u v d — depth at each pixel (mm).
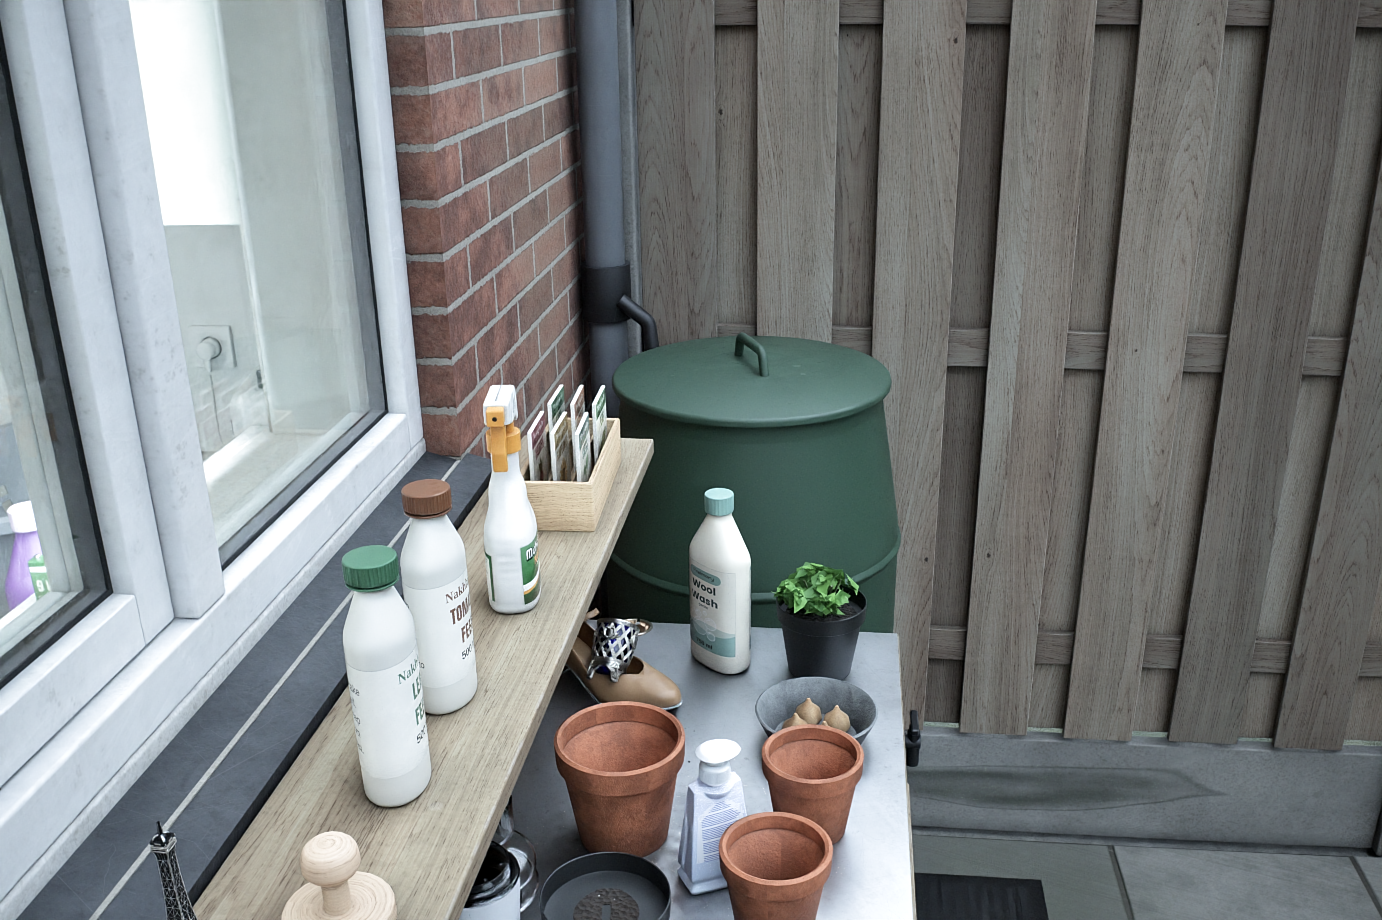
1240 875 2527
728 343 2161
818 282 2277
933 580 2508
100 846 865
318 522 1257
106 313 911
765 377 1955
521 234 1835
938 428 2353
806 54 2131
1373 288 2158
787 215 2238
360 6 1334
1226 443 2295
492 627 1213
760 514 1864
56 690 863
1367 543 2333
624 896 1153
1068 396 2334
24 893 799
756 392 1901
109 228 905
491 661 1153
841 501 1900
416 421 1540
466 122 1553
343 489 1318
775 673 1676
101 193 895
